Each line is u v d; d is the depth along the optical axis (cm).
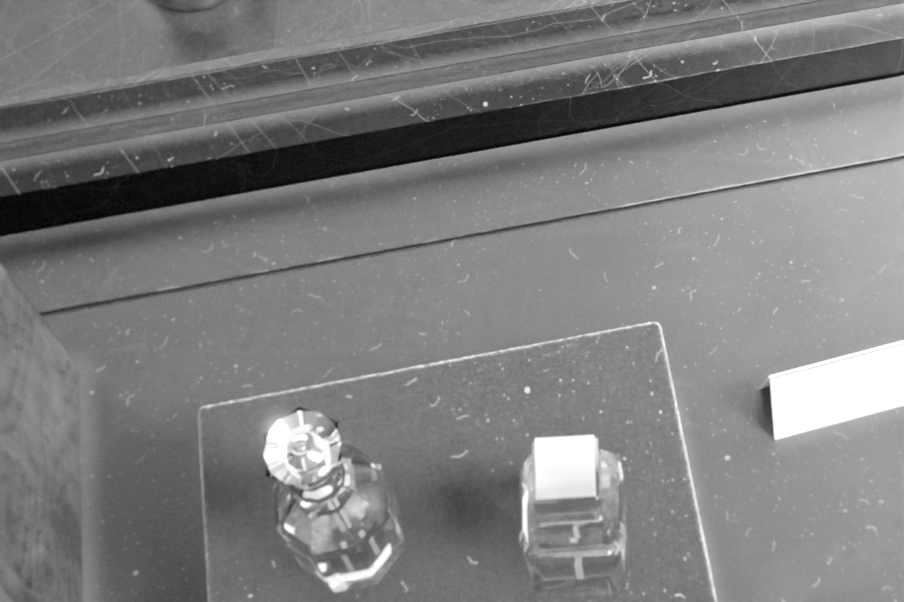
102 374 86.6
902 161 91.7
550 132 92.5
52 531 77.8
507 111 90.0
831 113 93.3
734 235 89.7
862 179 91.2
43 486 77.6
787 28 91.8
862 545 81.5
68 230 90.7
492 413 76.8
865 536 81.7
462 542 73.9
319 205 91.1
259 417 76.9
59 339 87.6
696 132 92.8
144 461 84.3
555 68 90.9
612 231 90.0
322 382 86.1
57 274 89.4
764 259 89.0
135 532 82.5
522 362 78.0
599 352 78.2
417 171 92.0
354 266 89.3
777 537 81.8
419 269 89.1
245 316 88.0
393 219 90.6
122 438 84.9
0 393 73.9
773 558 81.3
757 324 87.2
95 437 84.9
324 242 90.0
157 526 82.6
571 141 92.7
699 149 92.3
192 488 83.5
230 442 76.4
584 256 89.3
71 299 88.7
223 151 88.8
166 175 88.9
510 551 73.7
